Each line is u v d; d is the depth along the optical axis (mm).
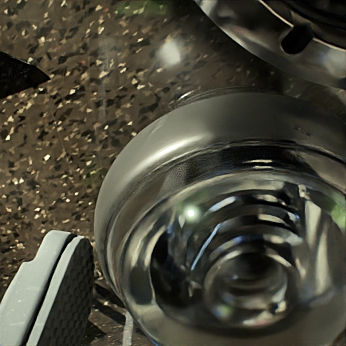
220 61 164
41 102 175
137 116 177
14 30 158
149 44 161
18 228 213
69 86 171
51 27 157
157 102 174
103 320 251
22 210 206
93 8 153
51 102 174
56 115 178
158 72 167
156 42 160
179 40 160
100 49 162
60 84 170
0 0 151
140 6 153
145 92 172
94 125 180
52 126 181
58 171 193
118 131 181
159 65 165
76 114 177
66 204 203
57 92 172
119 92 172
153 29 157
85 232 213
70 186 197
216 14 113
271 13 109
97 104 175
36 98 174
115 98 173
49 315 110
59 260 124
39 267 121
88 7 153
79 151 187
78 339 139
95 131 182
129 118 178
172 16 155
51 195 201
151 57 164
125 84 170
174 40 160
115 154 188
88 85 170
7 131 182
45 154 188
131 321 251
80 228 211
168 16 155
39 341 104
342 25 122
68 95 173
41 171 193
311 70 120
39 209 205
